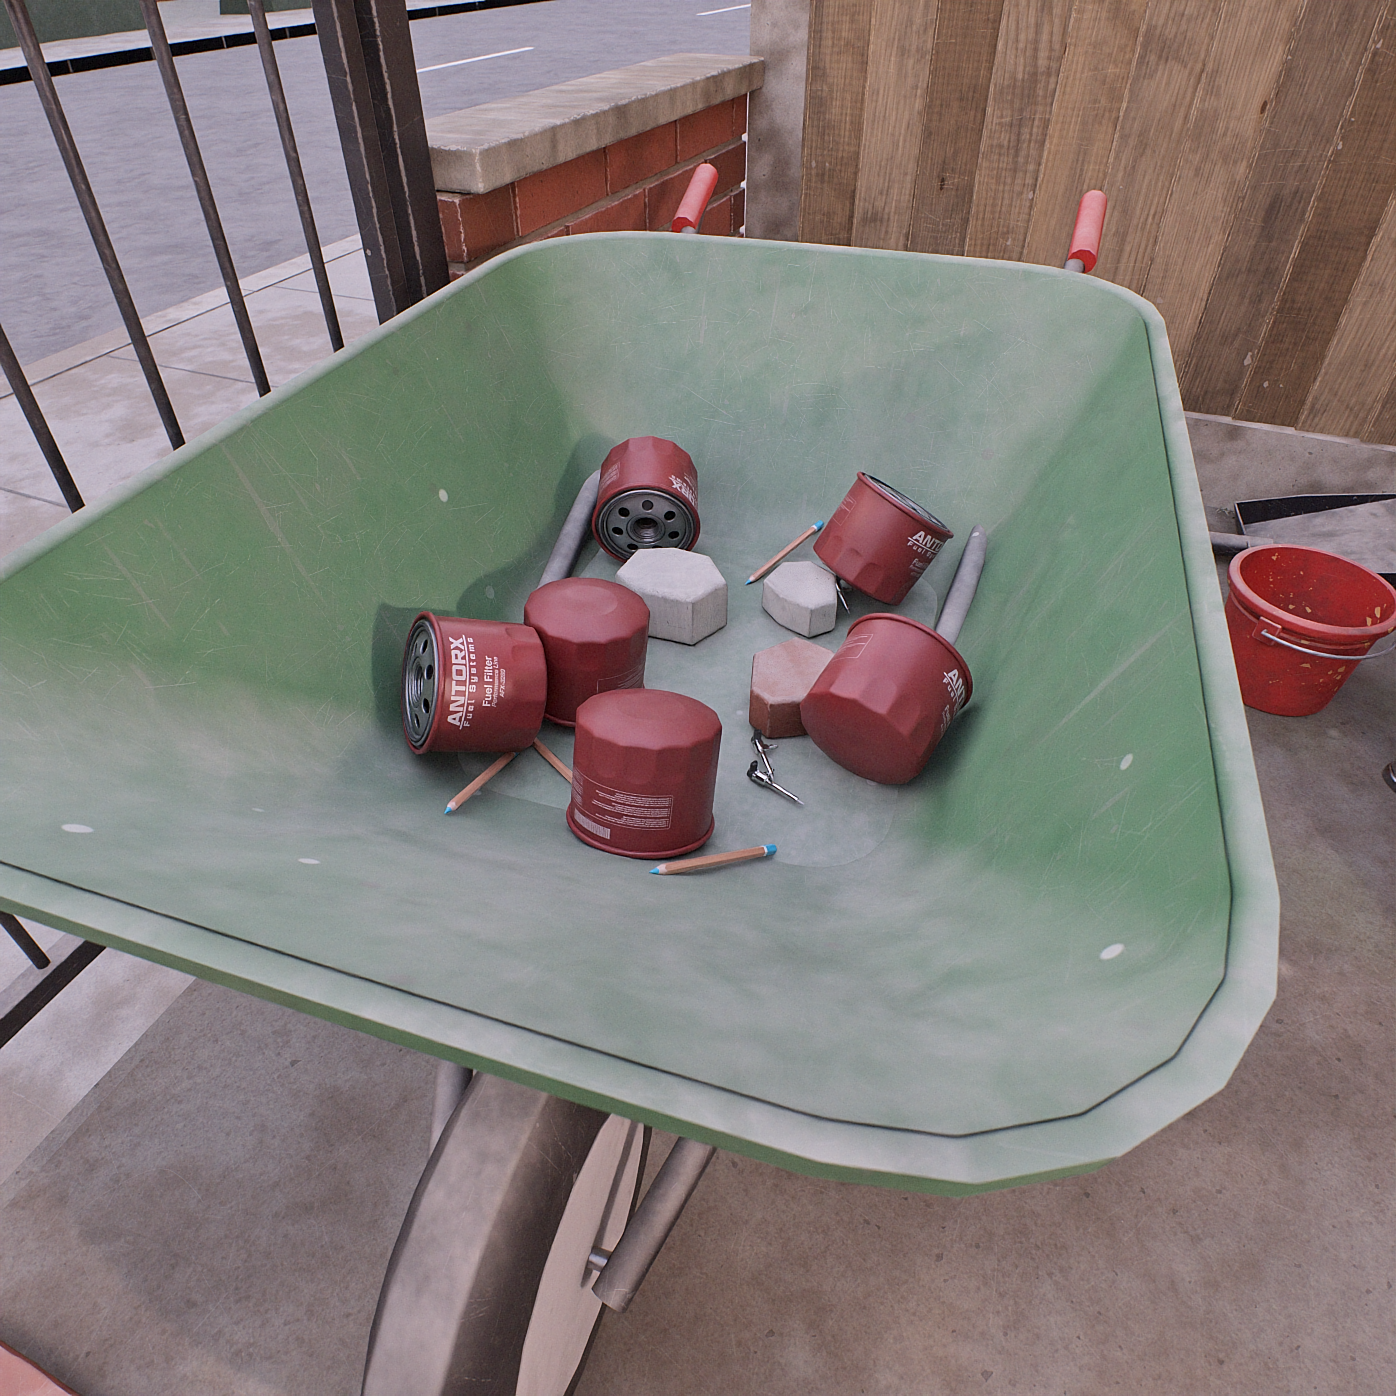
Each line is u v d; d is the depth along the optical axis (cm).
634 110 118.3
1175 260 146.5
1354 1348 68.6
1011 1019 33.2
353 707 65.6
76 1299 71.8
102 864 34.9
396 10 85.3
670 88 125.3
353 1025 28.7
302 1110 83.7
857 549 79.4
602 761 57.6
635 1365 68.7
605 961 36.1
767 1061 29.0
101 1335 69.9
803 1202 77.5
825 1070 29.2
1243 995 28.2
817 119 155.0
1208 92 131.7
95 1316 70.9
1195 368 154.6
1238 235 140.8
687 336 94.5
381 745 66.4
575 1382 63.5
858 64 148.2
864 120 152.0
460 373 80.0
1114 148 140.4
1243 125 132.9
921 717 61.9
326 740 62.0
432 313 77.6
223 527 58.1
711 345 94.0
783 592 81.0
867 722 61.9
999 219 153.4
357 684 66.2
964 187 153.0
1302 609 129.2
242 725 56.6
